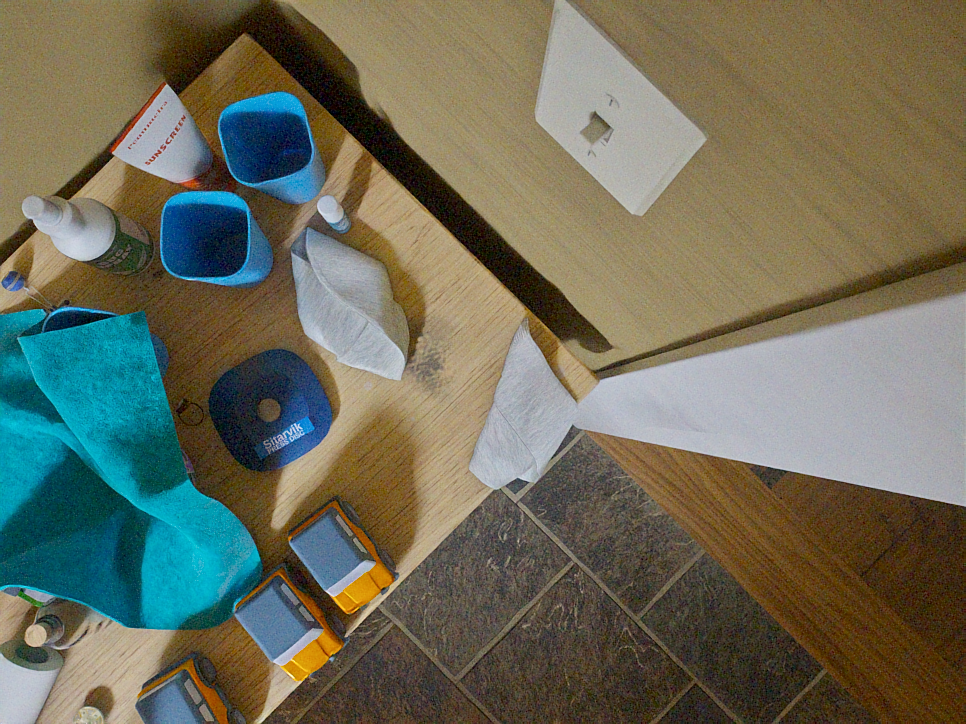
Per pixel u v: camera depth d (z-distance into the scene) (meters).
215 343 0.687
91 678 0.674
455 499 0.682
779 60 0.213
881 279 0.261
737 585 1.512
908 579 1.512
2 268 0.690
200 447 0.683
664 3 0.234
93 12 0.584
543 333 0.689
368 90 0.662
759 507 1.512
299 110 0.612
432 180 0.760
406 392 0.686
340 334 0.670
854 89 0.199
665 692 1.501
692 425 0.601
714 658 1.505
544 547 1.514
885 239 0.241
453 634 1.507
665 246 0.397
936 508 1.518
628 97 0.289
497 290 0.690
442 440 0.684
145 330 0.590
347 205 0.693
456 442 0.684
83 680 0.674
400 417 0.685
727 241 0.333
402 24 0.448
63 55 0.594
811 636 1.501
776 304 0.346
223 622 0.670
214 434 0.684
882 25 0.176
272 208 0.693
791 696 1.502
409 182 0.880
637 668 1.503
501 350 0.688
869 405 0.299
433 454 0.683
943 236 0.218
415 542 0.680
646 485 1.516
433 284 0.690
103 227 0.601
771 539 1.509
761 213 0.290
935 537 1.516
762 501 1.513
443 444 0.684
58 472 0.668
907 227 0.227
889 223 0.233
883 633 1.502
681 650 1.506
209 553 0.621
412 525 0.681
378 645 1.504
